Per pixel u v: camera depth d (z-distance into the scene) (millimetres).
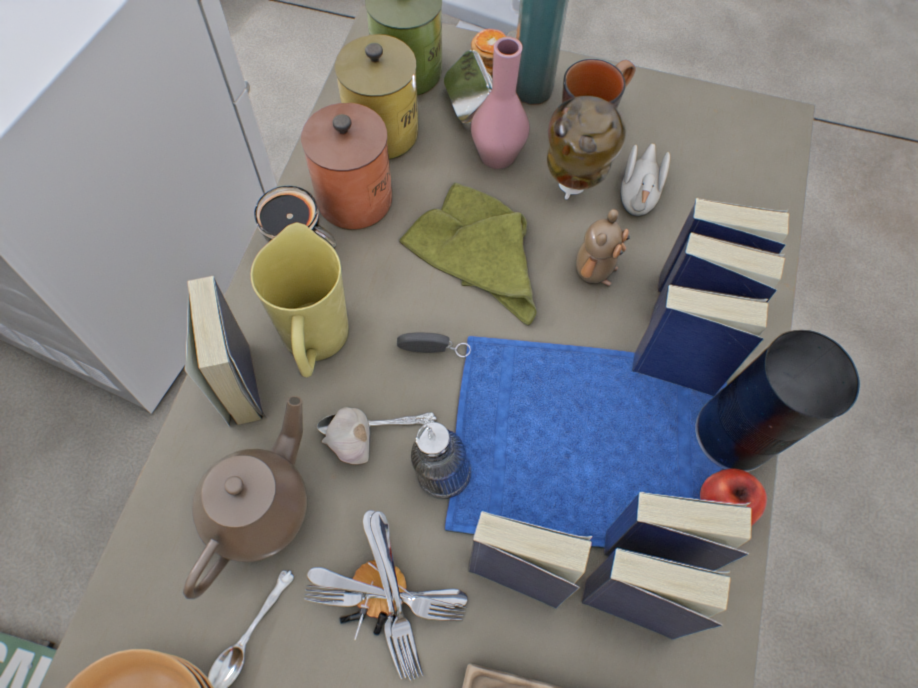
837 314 1949
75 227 1302
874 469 1777
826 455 1789
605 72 1156
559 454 983
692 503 778
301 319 901
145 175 1420
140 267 1518
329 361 1037
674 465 979
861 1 2431
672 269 1037
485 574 901
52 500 1710
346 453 932
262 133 2161
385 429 997
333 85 1245
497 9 2106
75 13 1193
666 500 779
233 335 924
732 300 879
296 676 870
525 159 1188
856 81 2287
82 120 1221
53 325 1438
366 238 1121
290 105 2206
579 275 1082
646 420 1005
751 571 929
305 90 2231
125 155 1347
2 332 1743
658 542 820
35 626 1598
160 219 1516
